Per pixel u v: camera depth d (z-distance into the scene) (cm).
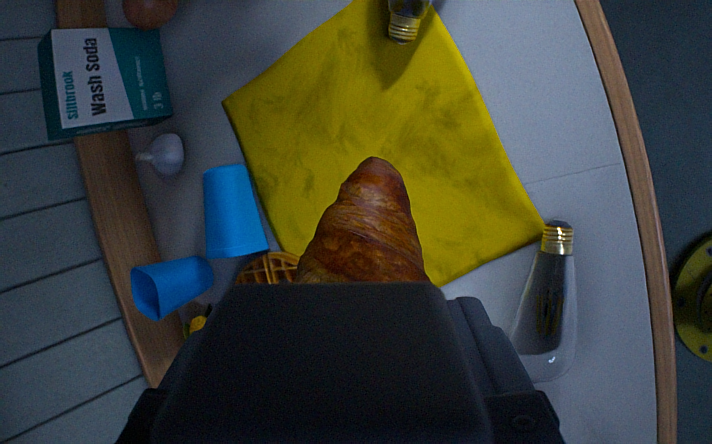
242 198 54.0
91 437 57.3
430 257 46.5
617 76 33.5
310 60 48.5
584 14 33.5
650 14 97.7
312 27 47.5
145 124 62.1
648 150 107.5
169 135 59.8
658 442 37.3
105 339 62.8
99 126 53.7
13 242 53.8
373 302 6.4
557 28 35.1
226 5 53.0
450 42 40.3
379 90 45.2
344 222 13.2
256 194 57.0
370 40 44.3
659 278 35.1
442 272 46.2
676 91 99.5
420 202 45.8
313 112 49.9
